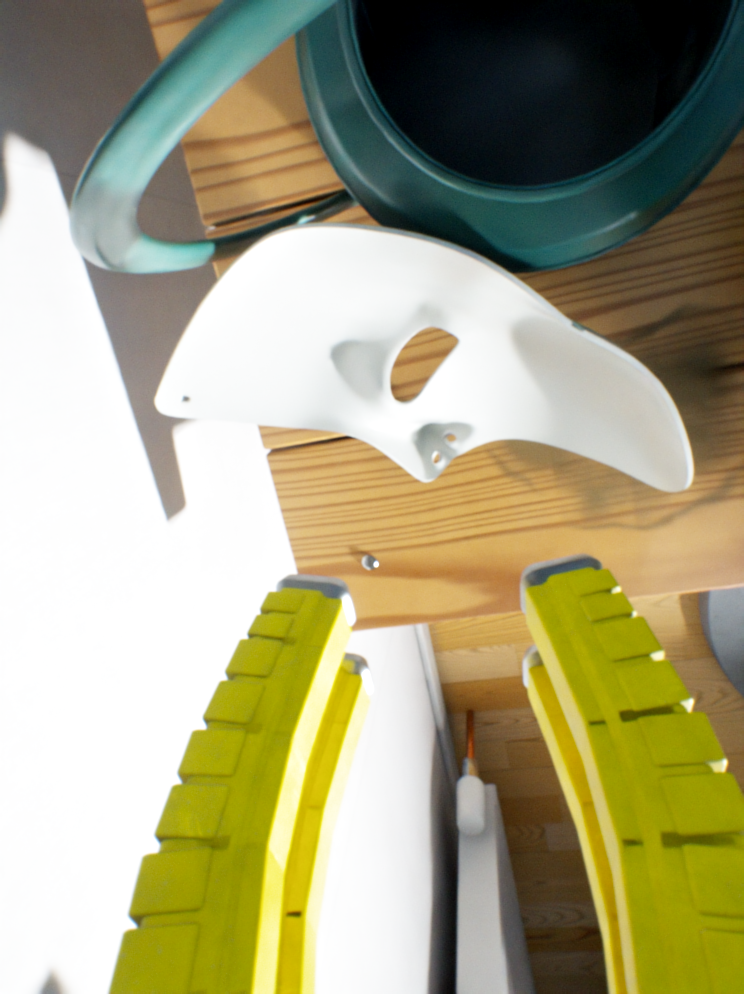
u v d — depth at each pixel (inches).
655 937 3.64
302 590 6.26
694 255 10.27
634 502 11.61
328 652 5.80
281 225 9.02
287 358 9.76
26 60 11.60
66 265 11.77
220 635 15.31
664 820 4.08
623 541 11.86
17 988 8.27
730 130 5.84
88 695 10.47
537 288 10.75
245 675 5.54
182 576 14.02
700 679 43.28
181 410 9.62
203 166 10.92
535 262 6.45
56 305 11.30
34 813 9.00
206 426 16.41
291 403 10.25
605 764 4.47
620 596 5.55
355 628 13.20
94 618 10.93
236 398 9.90
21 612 9.36
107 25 14.76
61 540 10.44
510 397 10.07
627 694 4.81
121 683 11.35
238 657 5.68
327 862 5.75
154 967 3.86
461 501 12.06
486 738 47.05
